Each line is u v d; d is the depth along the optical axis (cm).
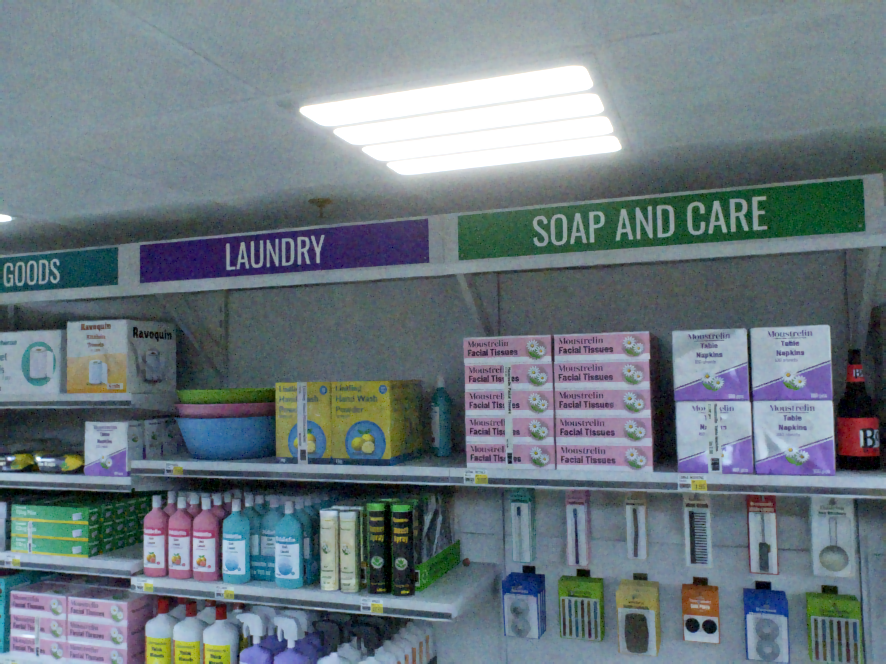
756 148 177.0
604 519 226.9
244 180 196.6
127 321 235.4
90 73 126.9
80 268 237.6
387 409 205.1
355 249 206.3
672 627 219.2
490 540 238.2
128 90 134.6
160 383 248.4
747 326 216.1
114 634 231.2
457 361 244.4
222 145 167.0
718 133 165.5
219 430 225.0
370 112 145.6
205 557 221.8
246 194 210.9
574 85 133.9
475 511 240.2
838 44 121.1
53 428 298.4
